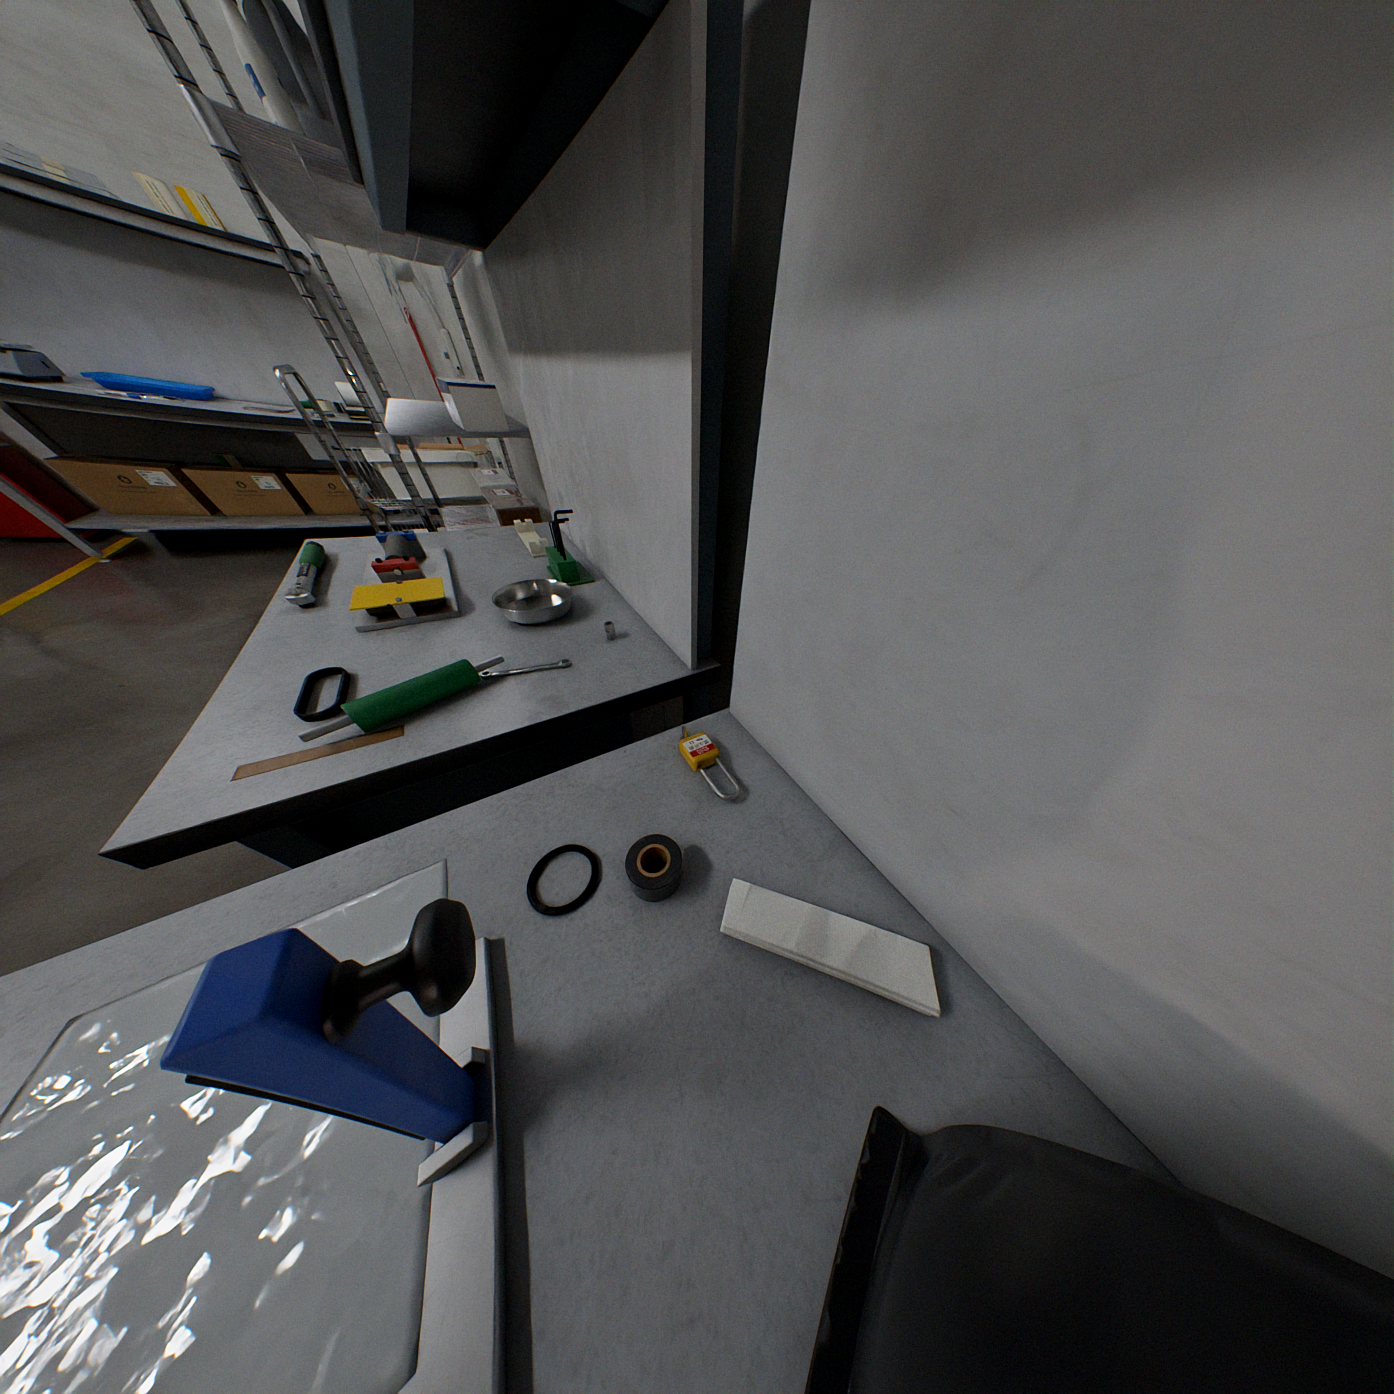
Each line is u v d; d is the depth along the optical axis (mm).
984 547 198
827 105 213
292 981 99
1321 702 141
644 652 642
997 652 208
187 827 393
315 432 1773
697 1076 254
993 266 172
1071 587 176
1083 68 149
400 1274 204
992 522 192
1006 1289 127
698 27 272
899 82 188
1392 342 121
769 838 379
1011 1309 123
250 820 412
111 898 1093
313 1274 207
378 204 685
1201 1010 197
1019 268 166
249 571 2643
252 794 419
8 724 1560
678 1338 199
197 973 304
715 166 316
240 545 2967
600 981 290
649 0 285
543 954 303
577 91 412
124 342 2604
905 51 185
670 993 284
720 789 424
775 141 346
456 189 736
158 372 2685
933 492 210
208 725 496
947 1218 152
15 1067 278
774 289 378
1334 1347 94
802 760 404
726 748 472
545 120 482
